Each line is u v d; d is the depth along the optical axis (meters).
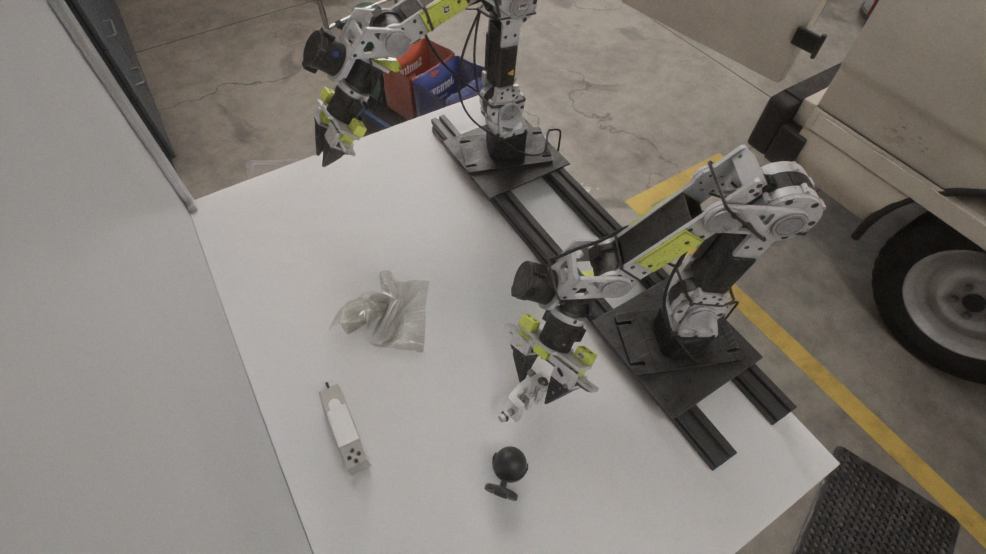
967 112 1.363
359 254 1.113
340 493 0.831
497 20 0.921
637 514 0.817
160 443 0.451
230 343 0.940
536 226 1.111
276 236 1.140
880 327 1.920
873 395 1.761
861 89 1.583
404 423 0.899
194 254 1.006
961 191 1.465
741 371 0.912
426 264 1.099
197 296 0.862
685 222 0.644
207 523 0.465
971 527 1.513
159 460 0.432
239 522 0.545
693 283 0.797
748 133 2.563
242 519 0.558
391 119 2.330
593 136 2.533
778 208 0.601
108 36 1.977
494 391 0.935
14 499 0.251
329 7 3.236
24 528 0.248
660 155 2.459
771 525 1.520
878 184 1.667
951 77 1.357
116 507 0.336
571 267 0.757
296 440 0.879
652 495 0.834
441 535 0.797
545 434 0.891
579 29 3.108
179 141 2.488
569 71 2.850
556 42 3.020
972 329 1.640
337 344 0.987
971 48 1.289
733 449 0.838
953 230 1.540
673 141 2.519
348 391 0.932
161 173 1.066
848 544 1.481
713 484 0.844
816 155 1.810
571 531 0.802
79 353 0.387
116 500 0.340
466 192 1.223
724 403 0.926
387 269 1.091
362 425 0.896
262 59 2.896
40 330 0.348
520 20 0.941
